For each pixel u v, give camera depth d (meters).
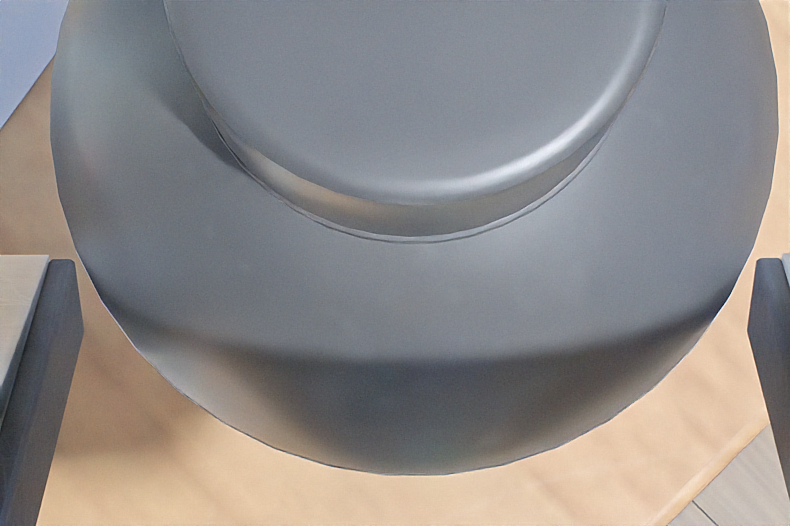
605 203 0.111
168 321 0.119
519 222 0.109
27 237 0.299
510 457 0.127
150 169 0.114
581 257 0.112
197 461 0.295
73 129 0.121
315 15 0.088
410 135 0.088
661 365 0.125
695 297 0.121
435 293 0.110
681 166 0.114
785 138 0.301
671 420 0.296
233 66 0.088
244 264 0.112
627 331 0.117
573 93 0.088
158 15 0.113
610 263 0.113
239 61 0.088
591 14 0.088
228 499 0.294
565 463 0.295
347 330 0.112
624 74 0.088
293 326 0.113
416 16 0.088
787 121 0.301
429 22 0.088
